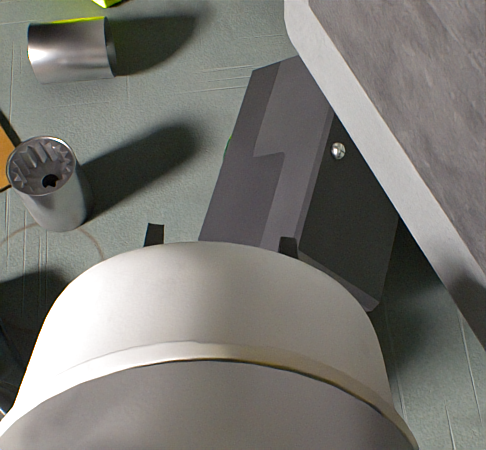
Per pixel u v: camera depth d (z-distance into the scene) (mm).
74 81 432
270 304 140
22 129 418
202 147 415
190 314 133
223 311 135
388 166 152
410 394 361
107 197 401
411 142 132
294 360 109
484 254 124
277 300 142
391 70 127
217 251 152
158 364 104
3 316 373
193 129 420
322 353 134
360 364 140
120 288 142
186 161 411
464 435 353
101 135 417
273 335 132
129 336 129
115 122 421
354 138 163
